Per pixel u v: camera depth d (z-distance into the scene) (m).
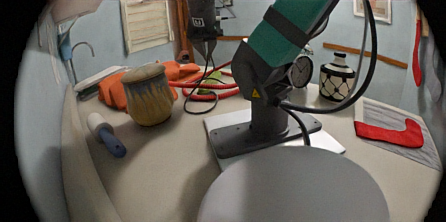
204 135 0.324
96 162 0.260
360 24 1.251
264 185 0.073
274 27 0.182
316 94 0.455
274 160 0.086
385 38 1.124
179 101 0.471
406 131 0.250
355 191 0.061
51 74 0.249
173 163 0.262
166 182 0.228
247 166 0.084
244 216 0.060
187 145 0.301
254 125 0.277
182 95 0.507
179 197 0.205
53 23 0.373
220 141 0.275
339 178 0.069
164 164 0.260
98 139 0.293
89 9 0.531
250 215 0.060
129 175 0.237
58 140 0.164
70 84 0.603
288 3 0.158
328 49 1.633
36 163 0.067
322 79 0.402
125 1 1.130
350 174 0.070
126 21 1.231
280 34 0.183
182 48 4.100
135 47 1.456
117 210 0.177
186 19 2.705
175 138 0.321
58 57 0.482
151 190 0.214
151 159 0.271
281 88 0.273
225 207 0.065
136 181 0.227
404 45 0.989
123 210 0.179
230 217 0.060
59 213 0.065
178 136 0.326
